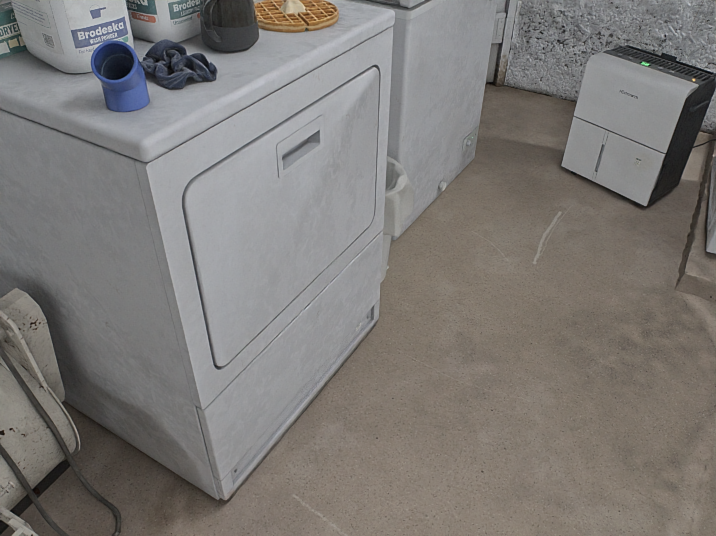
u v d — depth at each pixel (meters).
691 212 2.340
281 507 1.374
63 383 1.484
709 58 2.703
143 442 1.406
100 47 0.805
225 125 0.919
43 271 1.177
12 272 1.267
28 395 1.188
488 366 1.713
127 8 1.047
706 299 1.942
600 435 1.536
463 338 1.797
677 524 1.350
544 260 2.091
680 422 1.569
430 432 1.538
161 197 0.853
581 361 1.732
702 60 2.720
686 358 1.745
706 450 1.503
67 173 0.926
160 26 1.038
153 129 0.811
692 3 2.618
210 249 0.987
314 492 1.404
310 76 1.069
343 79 1.169
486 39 2.236
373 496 1.399
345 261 1.461
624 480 1.437
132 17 1.052
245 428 1.302
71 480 1.414
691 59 2.746
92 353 1.272
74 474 1.427
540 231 2.224
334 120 1.189
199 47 1.056
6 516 0.945
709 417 1.582
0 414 1.165
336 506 1.378
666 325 1.850
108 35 0.947
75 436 1.314
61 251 1.085
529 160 2.634
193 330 1.025
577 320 1.862
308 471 1.447
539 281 2.004
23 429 1.194
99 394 1.388
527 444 1.513
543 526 1.346
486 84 3.276
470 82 2.245
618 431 1.546
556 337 1.805
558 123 2.922
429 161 2.159
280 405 1.415
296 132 1.084
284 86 1.014
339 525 1.343
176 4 1.027
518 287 1.979
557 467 1.463
